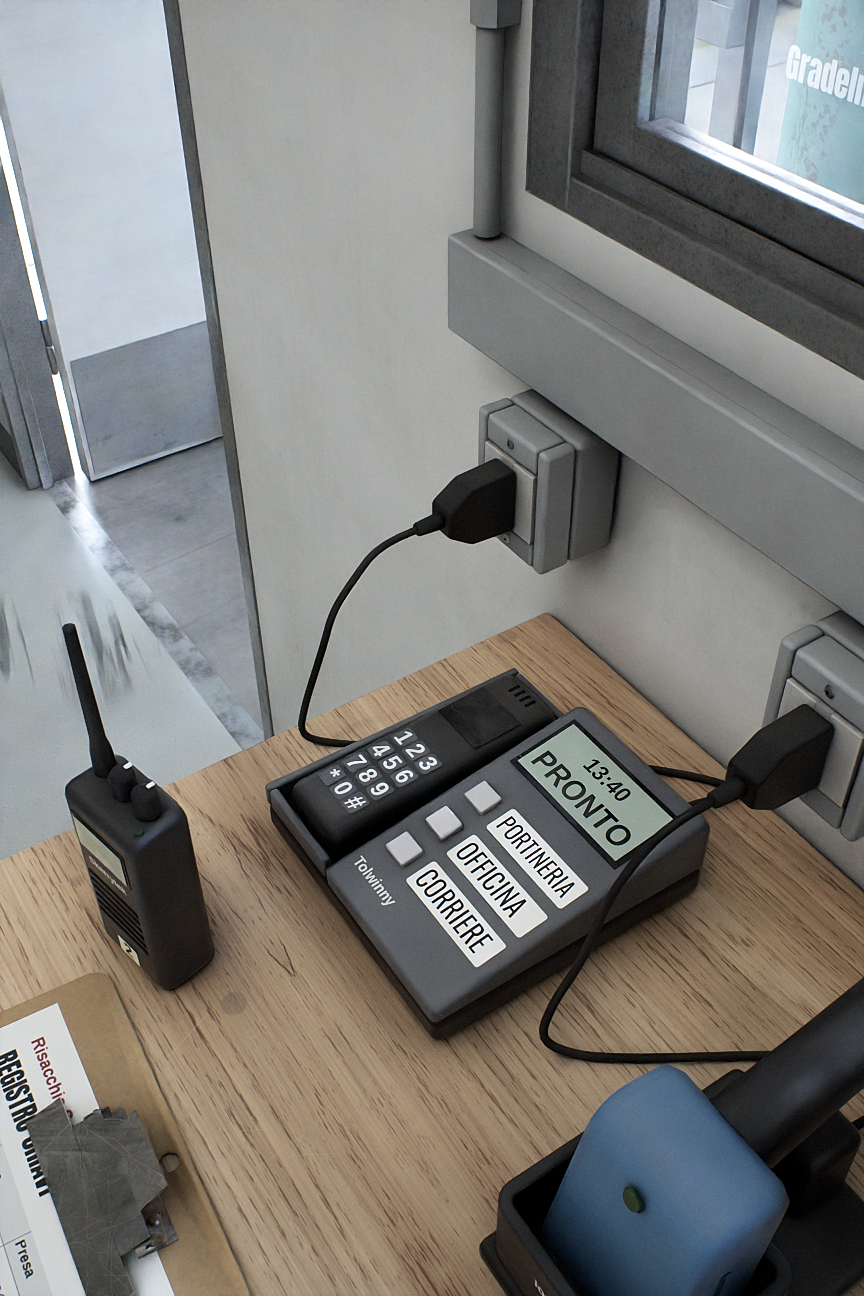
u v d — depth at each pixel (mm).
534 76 675
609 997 647
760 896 692
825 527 576
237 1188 578
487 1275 548
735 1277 475
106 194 1976
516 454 723
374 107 819
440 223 805
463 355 842
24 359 2105
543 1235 524
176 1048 630
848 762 580
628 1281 480
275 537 1280
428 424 919
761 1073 494
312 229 957
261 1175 582
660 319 663
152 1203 569
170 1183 577
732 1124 482
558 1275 488
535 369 723
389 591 1092
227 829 731
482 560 929
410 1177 580
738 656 716
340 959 666
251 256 1069
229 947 672
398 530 1030
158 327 2154
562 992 606
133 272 2073
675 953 666
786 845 718
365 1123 600
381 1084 614
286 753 774
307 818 688
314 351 1036
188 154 1092
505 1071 618
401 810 690
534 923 628
